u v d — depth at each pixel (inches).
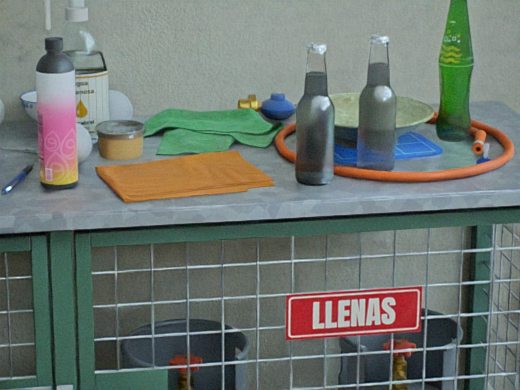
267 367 107.71
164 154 91.95
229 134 94.51
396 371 99.38
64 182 85.26
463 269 108.15
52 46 83.41
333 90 102.47
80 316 84.94
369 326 88.36
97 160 90.91
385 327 88.56
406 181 87.03
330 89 102.41
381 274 107.14
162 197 84.09
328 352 108.21
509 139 93.91
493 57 103.80
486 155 90.04
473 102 104.09
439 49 102.94
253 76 101.19
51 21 97.72
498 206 88.18
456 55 93.09
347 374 97.98
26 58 98.14
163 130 97.13
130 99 100.17
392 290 87.94
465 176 87.89
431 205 85.43
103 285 103.69
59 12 97.64
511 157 90.96
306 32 100.94
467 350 109.49
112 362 105.49
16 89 98.63
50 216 81.68
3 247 82.95
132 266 103.66
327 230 86.04
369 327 88.38
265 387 108.14
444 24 102.48
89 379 86.16
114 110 95.43
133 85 99.92
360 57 102.12
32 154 92.01
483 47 103.46
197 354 100.88
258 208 83.64
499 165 89.50
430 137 95.93
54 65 83.34
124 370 86.96
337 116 95.87
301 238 105.25
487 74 104.09
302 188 86.03
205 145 93.22
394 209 85.10
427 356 102.89
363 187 86.25
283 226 85.50
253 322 106.48
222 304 86.65
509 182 87.26
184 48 99.80
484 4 102.56
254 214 83.71
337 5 100.77
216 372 100.80
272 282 105.84
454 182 87.21
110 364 105.51
